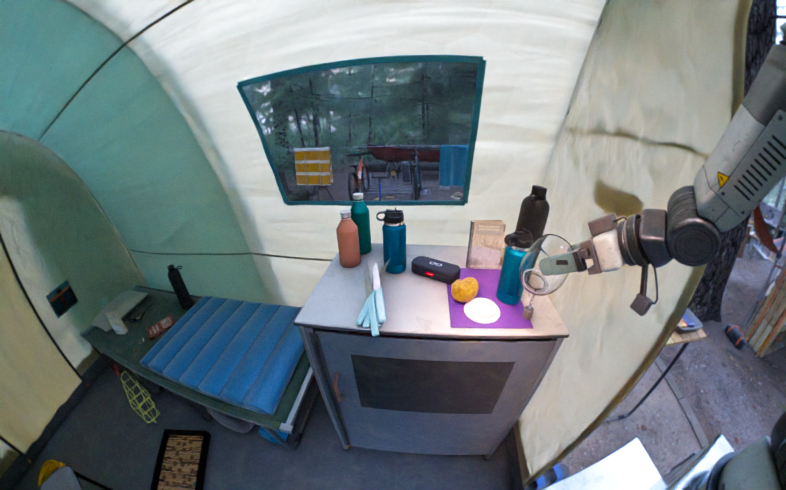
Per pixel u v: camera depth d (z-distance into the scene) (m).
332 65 0.621
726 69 0.106
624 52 0.335
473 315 0.624
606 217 0.279
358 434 0.924
